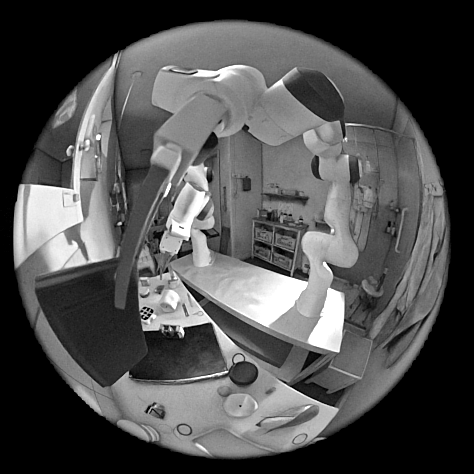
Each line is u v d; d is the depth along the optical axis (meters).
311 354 0.791
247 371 0.194
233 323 1.029
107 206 0.953
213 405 0.149
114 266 0.069
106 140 0.710
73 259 0.251
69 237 0.248
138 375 0.172
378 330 0.392
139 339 0.093
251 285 0.783
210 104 0.072
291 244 2.075
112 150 1.014
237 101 0.088
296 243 1.836
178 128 0.064
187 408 0.128
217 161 2.067
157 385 0.176
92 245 0.489
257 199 2.473
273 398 0.160
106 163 0.830
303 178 1.800
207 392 0.188
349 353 0.401
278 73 0.464
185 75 0.056
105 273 0.061
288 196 1.906
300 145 1.630
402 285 0.309
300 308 0.549
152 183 0.066
